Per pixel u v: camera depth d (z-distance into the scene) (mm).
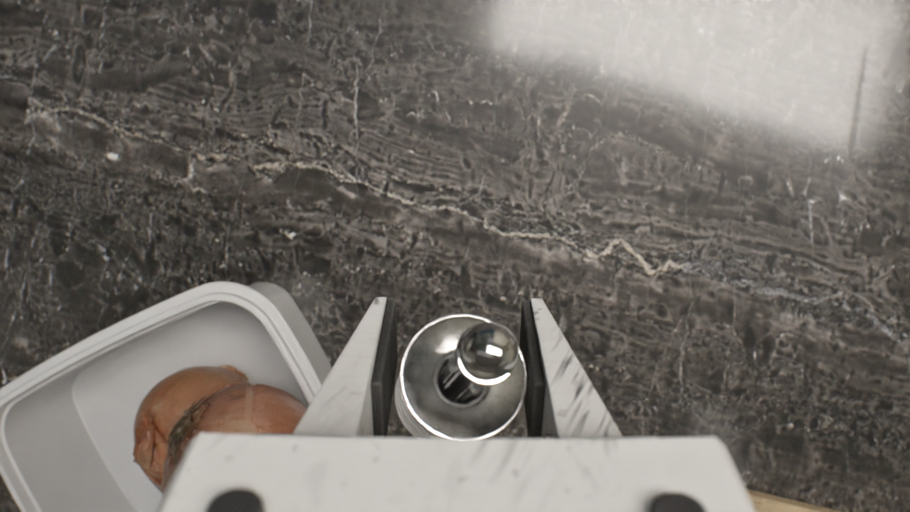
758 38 356
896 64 353
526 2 361
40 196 393
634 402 388
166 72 378
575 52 363
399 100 372
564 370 131
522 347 156
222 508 72
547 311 153
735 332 379
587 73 364
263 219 386
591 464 81
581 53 363
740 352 380
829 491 388
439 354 144
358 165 379
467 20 364
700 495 76
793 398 382
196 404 310
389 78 371
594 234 376
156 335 399
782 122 361
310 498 76
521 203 376
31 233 396
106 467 413
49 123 386
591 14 360
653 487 78
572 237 377
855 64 354
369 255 385
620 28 360
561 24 362
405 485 78
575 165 371
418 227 381
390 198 380
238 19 371
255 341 396
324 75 373
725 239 372
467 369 117
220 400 300
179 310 325
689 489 77
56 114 385
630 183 371
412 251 384
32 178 392
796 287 373
